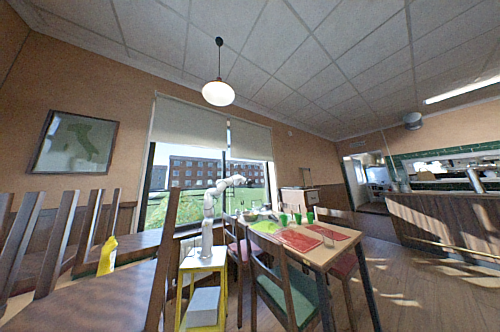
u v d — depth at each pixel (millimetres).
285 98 2264
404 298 1137
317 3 1064
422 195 1827
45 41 1139
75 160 1074
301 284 823
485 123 2521
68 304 399
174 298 1231
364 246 2029
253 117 2509
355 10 1118
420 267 1514
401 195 2021
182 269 892
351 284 1310
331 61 1592
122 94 1376
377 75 1839
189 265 919
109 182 1171
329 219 3280
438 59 1624
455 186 2729
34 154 959
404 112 2934
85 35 1220
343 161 4557
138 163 1322
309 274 1473
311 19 1168
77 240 997
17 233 434
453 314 991
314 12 1120
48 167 988
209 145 1791
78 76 1211
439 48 1484
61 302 407
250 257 876
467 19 1216
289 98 2271
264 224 1248
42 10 1038
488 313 988
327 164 4014
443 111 2914
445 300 1104
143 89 1504
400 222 2006
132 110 1396
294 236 950
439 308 1040
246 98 2221
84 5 1021
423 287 1241
